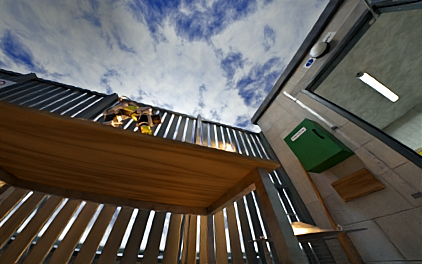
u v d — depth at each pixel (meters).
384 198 0.631
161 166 0.378
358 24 0.925
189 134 1.514
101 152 0.332
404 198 0.554
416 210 0.504
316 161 0.952
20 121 0.253
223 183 0.462
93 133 0.278
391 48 1.288
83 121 0.264
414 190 0.522
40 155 0.356
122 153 0.333
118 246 0.606
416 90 1.638
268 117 1.925
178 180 0.448
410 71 1.451
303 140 1.106
